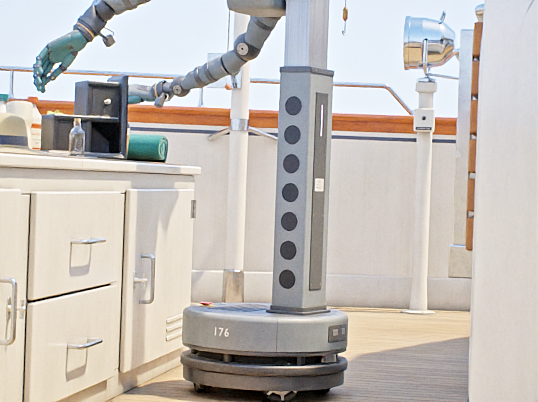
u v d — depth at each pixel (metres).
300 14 3.849
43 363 3.143
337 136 6.746
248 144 6.708
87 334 3.447
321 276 3.906
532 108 1.340
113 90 4.038
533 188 1.330
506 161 1.423
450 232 6.769
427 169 6.539
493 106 1.468
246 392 3.934
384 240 6.762
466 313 6.654
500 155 1.442
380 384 4.189
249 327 3.734
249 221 6.711
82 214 3.375
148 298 3.982
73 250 3.319
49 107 6.531
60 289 3.238
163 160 4.289
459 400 3.932
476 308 1.499
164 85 4.372
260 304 4.102
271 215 6.723
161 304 4.124
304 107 3.826
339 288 6.746
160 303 4.113
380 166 6.759
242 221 6.514
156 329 4.079
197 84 4.323
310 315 3.822
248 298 6.708
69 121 3.970
